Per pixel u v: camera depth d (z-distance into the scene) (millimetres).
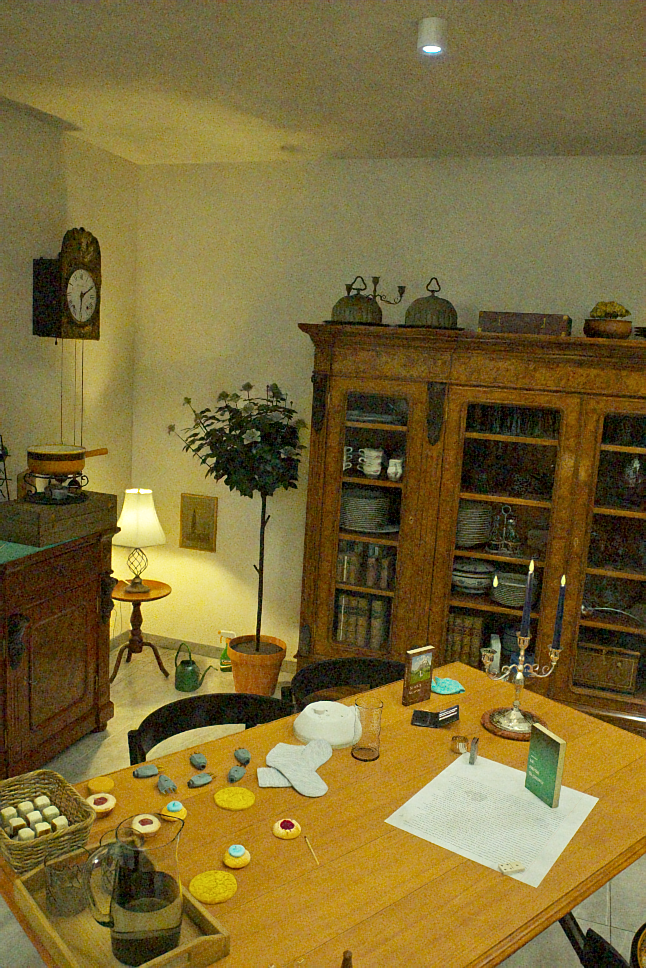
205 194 4111
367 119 3170
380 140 3470
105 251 4021
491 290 3705
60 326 3507
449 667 2561
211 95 2979
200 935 1305
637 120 2946
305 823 1659
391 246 3831
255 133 3477
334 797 1764
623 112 2867
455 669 2547
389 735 2073
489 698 2340
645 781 1907
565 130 3140
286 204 3975
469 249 3712
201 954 1237
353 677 2573
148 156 4018
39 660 3084
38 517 2980
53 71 2794
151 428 4405
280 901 1414
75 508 3160
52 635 3146
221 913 1374
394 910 1408
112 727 3585
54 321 3520
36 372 3628
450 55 2441
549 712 2266
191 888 1421
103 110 3247
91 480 4131
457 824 1686
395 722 2150
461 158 3667
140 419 4421
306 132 3414
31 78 2881
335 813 1702
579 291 3578
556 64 2454
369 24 2247
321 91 2861
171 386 4329
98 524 3306
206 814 1669
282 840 1595
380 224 3834
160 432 4390
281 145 3657
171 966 1234
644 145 3266
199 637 4488
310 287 3993
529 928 1383
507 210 3632
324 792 1774
